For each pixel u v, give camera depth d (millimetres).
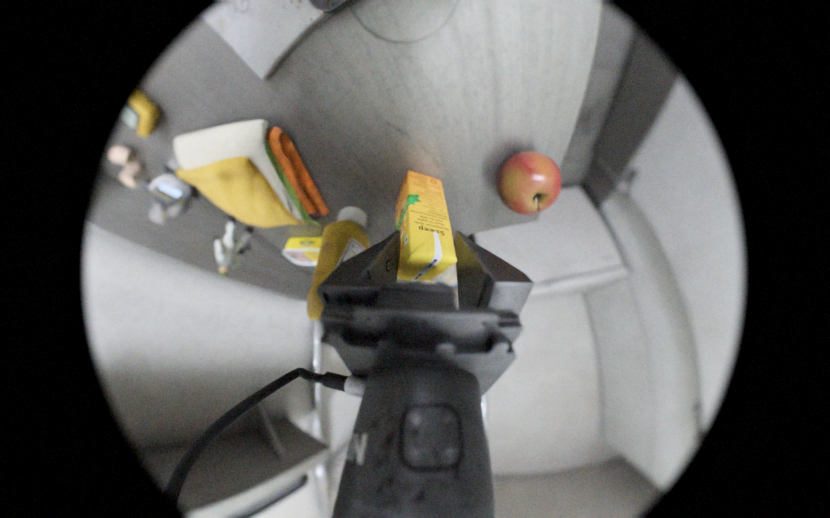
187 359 118
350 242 166
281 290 308
